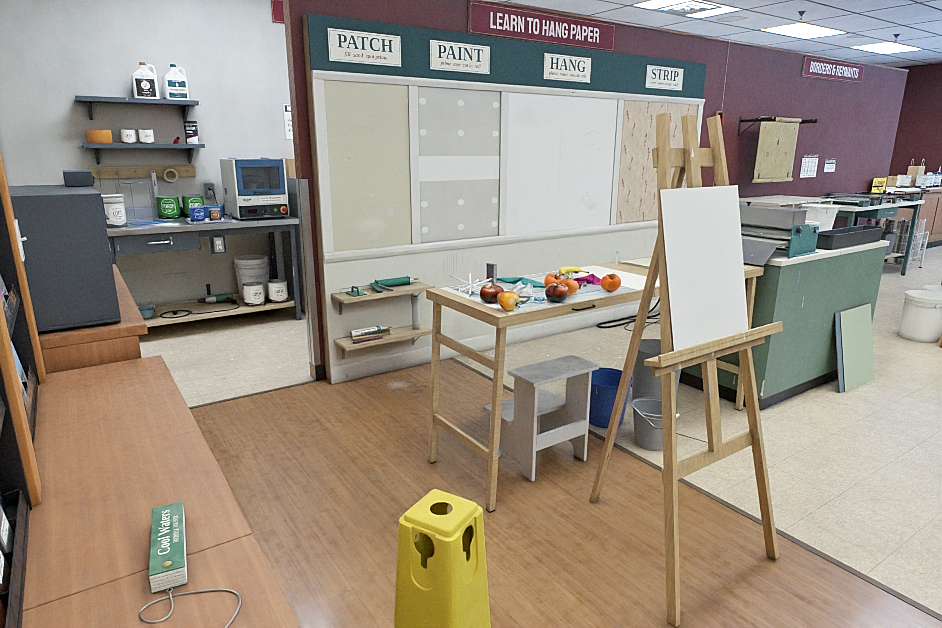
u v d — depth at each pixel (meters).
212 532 1.103
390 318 4.002
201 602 0.934
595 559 2.214
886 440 3.122
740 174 6.027
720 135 1.984
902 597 2.026
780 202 5.614
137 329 2.013
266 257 5.472
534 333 4.760
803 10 6.641
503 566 2.176
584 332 4.946
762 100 5.956
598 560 2.209
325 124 3.456
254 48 5.210
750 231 3.519
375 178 3.717
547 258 4.677
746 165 6.050
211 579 0.983
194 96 5.034
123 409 1.621
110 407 1.633
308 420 3.339
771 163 5.941
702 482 2.726
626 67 4.692
